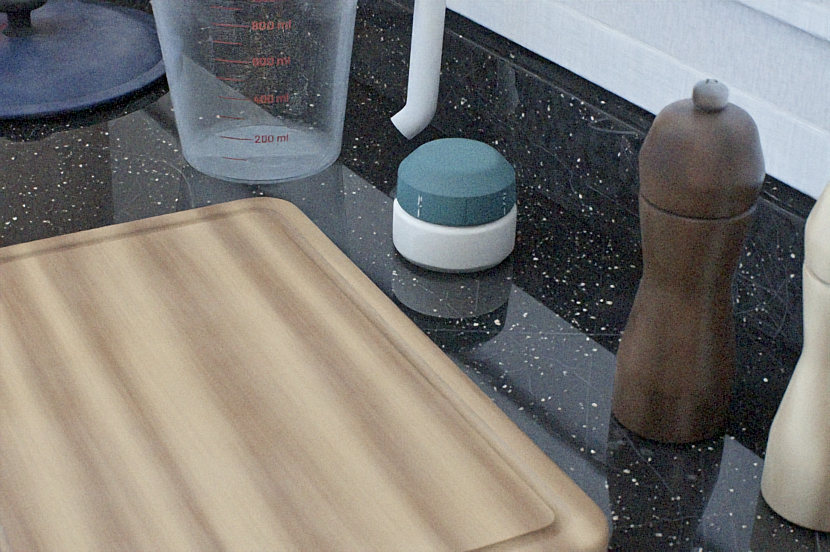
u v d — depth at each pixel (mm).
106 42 1070
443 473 649
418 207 823
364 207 901
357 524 618
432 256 830
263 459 655
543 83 889
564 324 791
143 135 983
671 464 688
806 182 750
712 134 634
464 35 951
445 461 656
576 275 836
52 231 868
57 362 717
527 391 737
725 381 692
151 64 1061
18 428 670
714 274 664
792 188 774
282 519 620
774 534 645
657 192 651
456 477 647
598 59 861
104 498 629
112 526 613
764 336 785
